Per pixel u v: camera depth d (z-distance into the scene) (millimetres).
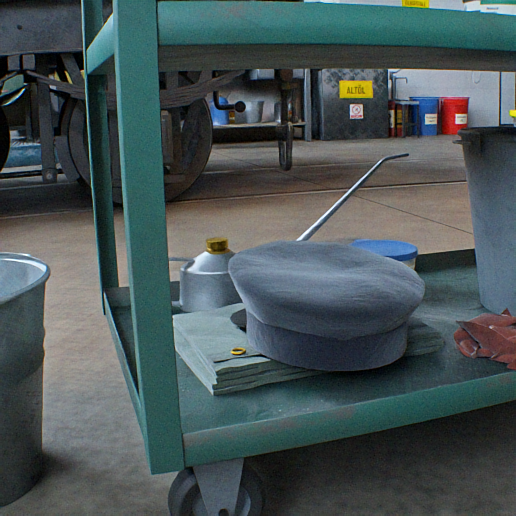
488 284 947
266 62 805
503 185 863
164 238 524
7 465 715
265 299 691
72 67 2442
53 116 6005
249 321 760
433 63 866
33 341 725
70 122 2612
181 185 2814
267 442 599
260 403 695
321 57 717
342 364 689
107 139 970
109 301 1024
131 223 513
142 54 486
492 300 946
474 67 978
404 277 744
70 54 2428
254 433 592
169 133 2493
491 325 780
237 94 6496
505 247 892
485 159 877
